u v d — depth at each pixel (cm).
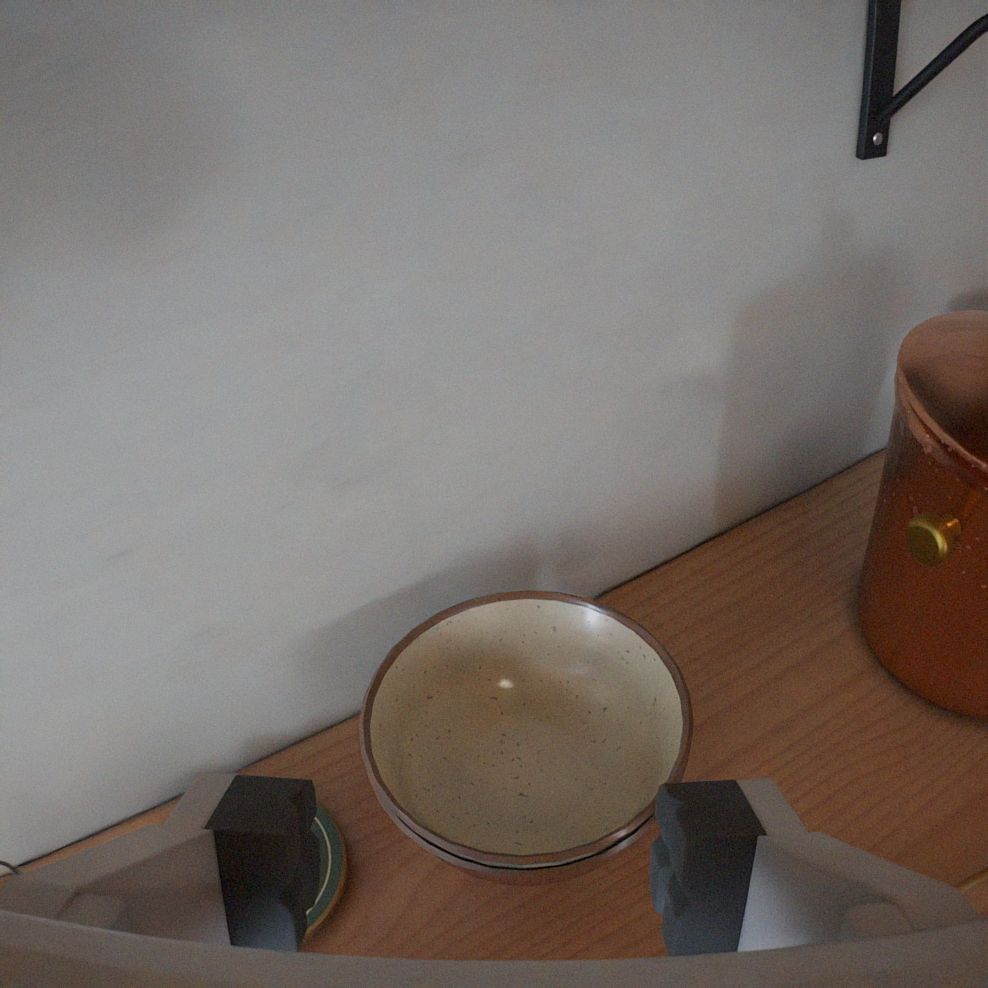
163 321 29.8
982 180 50.3
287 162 28.6
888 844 39.5
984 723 43.9
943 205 49.5
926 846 39.0
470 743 43.9
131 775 42.5
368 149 29.8
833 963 5.4
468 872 36.0
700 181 38.5
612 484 48.5
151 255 28.0
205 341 31.2
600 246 38.0
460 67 29.4
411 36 27.7
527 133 32.6
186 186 27.2
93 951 5.4
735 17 33.5
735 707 46.8
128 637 37.3
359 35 26.8
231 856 9.0
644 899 39.0
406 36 27.6
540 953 37.4
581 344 41.1
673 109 35.2
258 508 37.1
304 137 28.3
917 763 42.7
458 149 31.6
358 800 44.3
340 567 41.7
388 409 37.6
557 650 44.9
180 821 9.0
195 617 38.7
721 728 45.9
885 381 57.9
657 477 50.3
